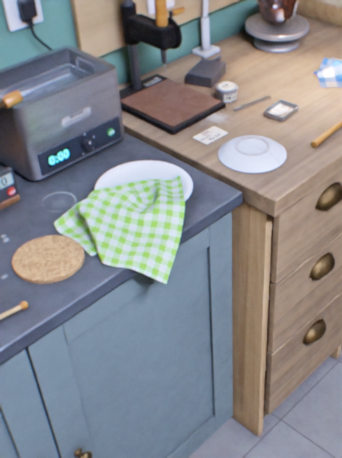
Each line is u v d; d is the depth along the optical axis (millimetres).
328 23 2052
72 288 1143
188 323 1487
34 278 1148
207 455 1887
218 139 1522
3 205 1302
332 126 1579
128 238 1234
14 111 1260
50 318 1092
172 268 1332
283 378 1834
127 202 1272
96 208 1245
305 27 1870
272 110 1626
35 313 1096
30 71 1415
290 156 1475
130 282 1247
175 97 1630
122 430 1472
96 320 1219
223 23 1919
